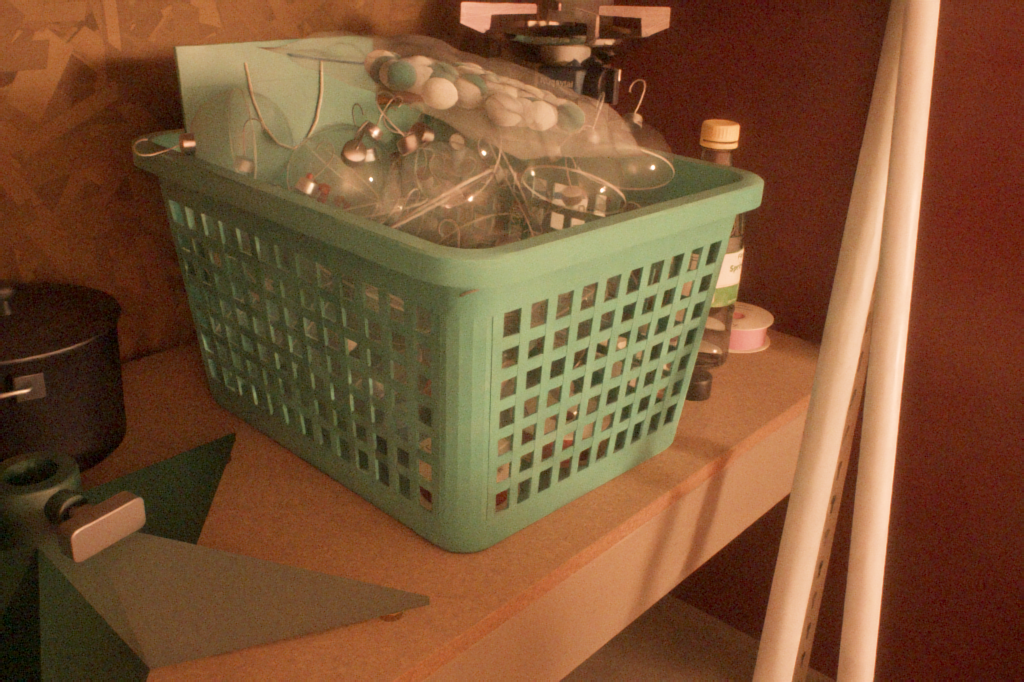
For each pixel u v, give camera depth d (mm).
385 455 621
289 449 718
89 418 674
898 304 629
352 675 513
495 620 567
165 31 827
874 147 680
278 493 671
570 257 533
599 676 1103
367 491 653
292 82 789
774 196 976
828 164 928
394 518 643
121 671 488
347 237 540
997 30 798
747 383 864
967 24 811
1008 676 968
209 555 531
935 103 847
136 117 829
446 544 608
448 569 600
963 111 834
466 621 556
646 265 617
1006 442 897
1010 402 884
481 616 561
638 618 1198
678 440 763
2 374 624
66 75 776
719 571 1176
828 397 694
